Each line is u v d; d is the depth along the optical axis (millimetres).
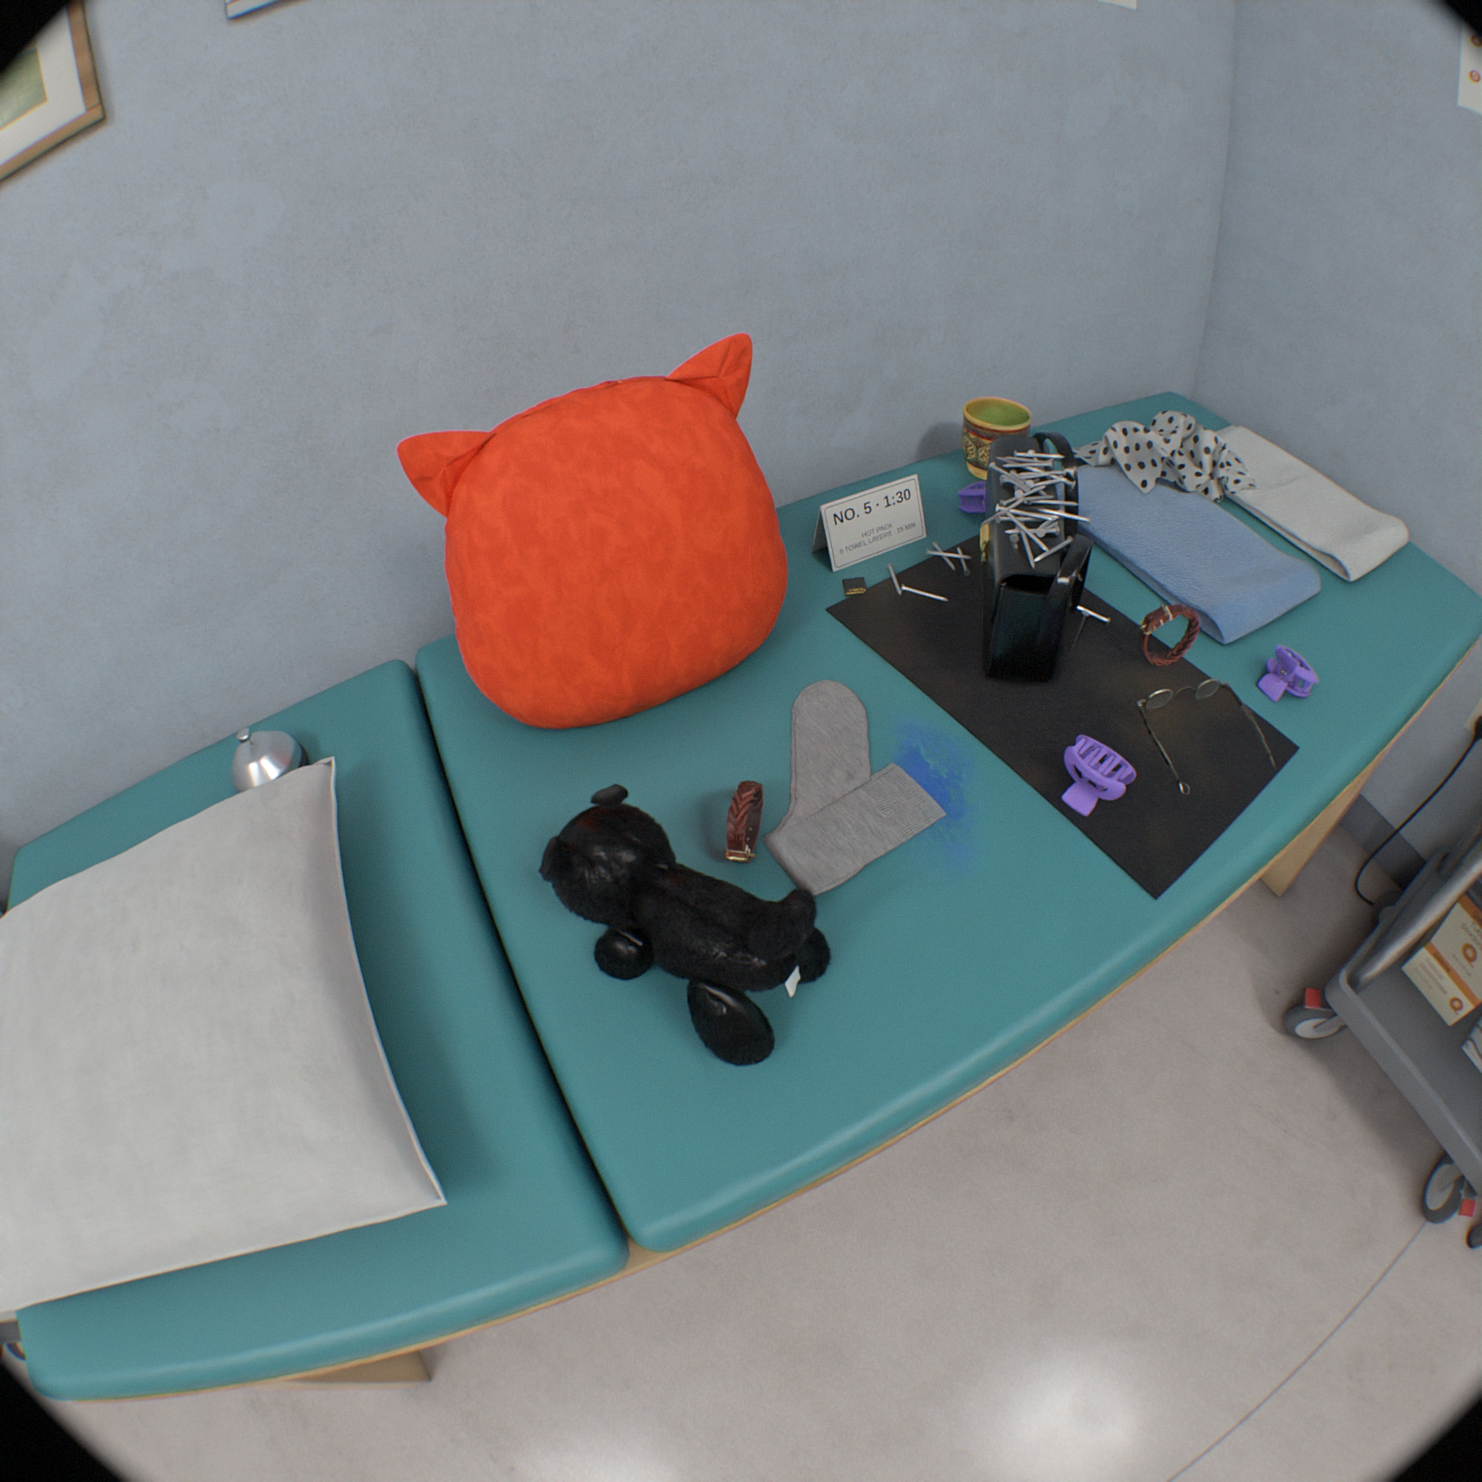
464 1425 758
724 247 758
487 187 604
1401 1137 884
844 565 869
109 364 511
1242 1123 981
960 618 796
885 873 607
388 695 793
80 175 379
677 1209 444
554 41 527
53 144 336
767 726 721
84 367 496
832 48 635
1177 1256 861
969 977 541
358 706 786
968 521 918
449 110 533
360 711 781
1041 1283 875
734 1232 980
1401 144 639
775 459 980
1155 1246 880
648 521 598
